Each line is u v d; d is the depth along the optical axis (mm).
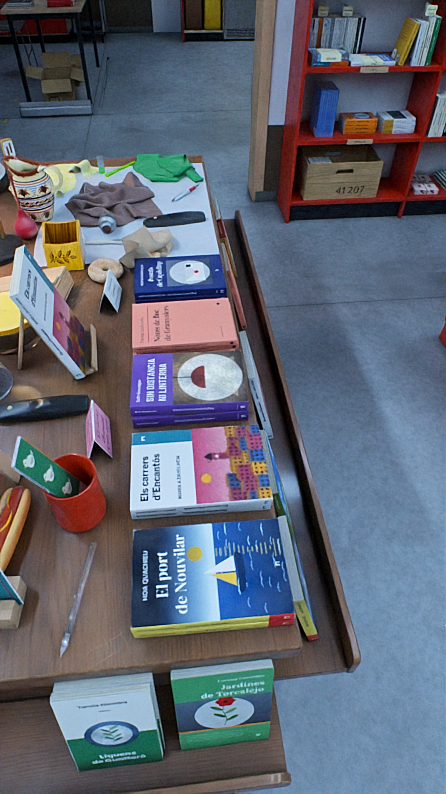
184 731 744
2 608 661
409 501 1818
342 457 1948
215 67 5447
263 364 1368
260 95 2870
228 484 794
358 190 3064
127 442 893
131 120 4346
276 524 742
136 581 684
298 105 2659
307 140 2799
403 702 1385
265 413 1122
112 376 1004
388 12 2628
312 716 1362
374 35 2701
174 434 861
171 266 1200
